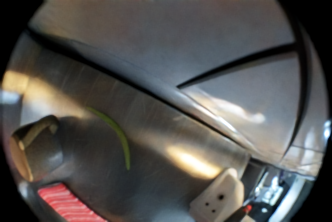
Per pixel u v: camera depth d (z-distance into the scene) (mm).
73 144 102
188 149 166
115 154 126
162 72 75
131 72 104
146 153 141
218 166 203
